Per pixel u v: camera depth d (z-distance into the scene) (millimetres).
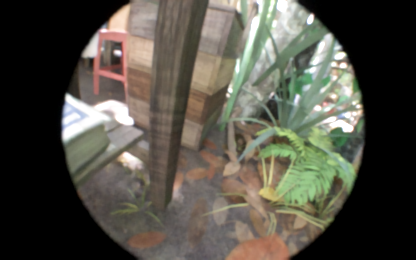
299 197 393
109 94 887
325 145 708
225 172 559
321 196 589
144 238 303
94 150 198
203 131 573
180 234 341
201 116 515
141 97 560
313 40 461
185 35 152
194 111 512
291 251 346
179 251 303
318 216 482
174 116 213
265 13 577
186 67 187
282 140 878
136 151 305
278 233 400
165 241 315
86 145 182
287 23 768
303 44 509
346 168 483
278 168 697
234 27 392
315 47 892
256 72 982
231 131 837
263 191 536
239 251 320
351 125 2703
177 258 287
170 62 173
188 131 565
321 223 452
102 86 965
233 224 402
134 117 628
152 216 360
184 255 298
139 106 587
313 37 447
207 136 779
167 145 244
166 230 339
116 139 262
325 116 529
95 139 196
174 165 313
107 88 958
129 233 301
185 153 613
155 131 238
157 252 285
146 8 386
